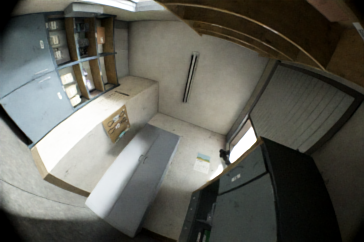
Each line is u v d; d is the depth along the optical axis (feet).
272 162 1.134
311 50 0.732
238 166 1.719
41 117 1.705
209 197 3.534
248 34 1.645
